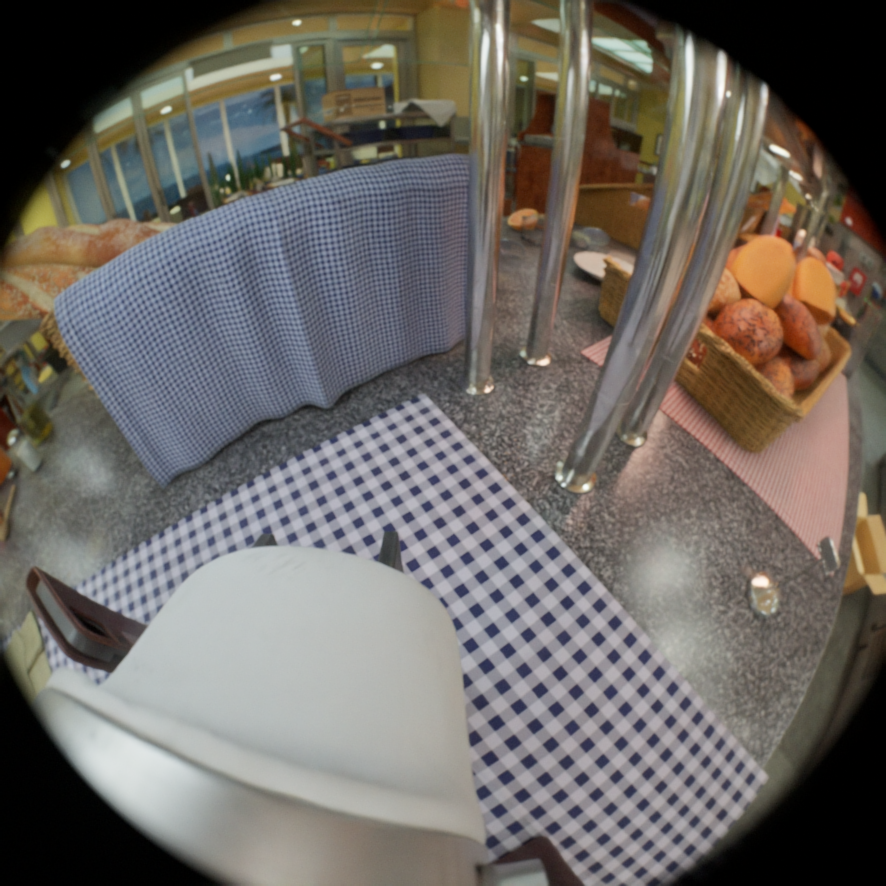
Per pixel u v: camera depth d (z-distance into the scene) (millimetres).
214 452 340
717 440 356
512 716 204
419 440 360
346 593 58
